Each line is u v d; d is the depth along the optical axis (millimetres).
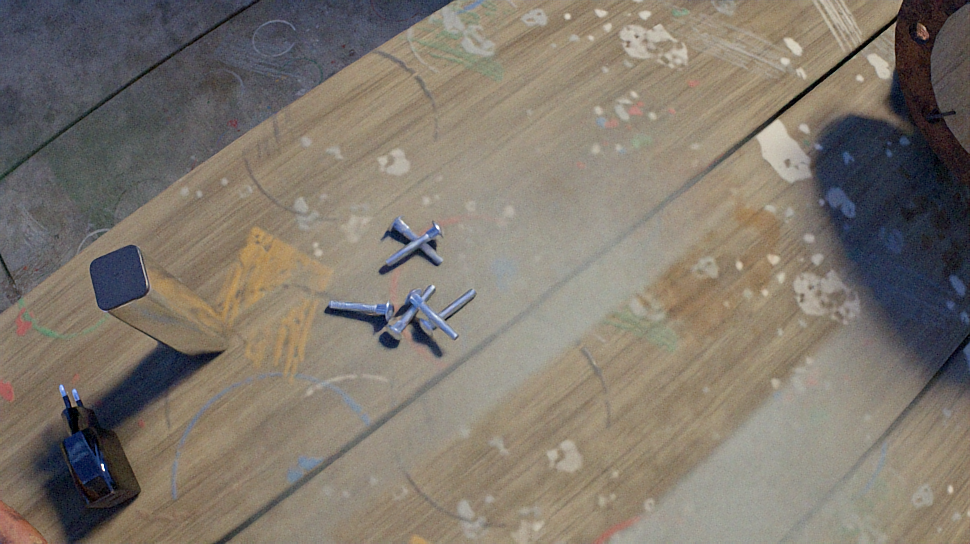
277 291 483
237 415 458
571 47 548
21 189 1291
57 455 443
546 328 484
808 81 552
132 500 438
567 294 491
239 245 491
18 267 1245
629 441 466
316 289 485
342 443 457
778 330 492
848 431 474
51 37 1391
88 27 1401
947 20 434
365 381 469
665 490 458
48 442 445
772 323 494
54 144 1321
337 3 1436
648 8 563
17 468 438
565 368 478
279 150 512
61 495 436
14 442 443
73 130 1331
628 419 471
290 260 490
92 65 1375
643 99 538
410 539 443
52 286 476
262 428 457
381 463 455
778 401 477
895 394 483
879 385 485
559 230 505
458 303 480
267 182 505
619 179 518
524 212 507
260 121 1349
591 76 541
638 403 474
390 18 1430
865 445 472
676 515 453
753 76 550
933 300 505
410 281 490
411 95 529
